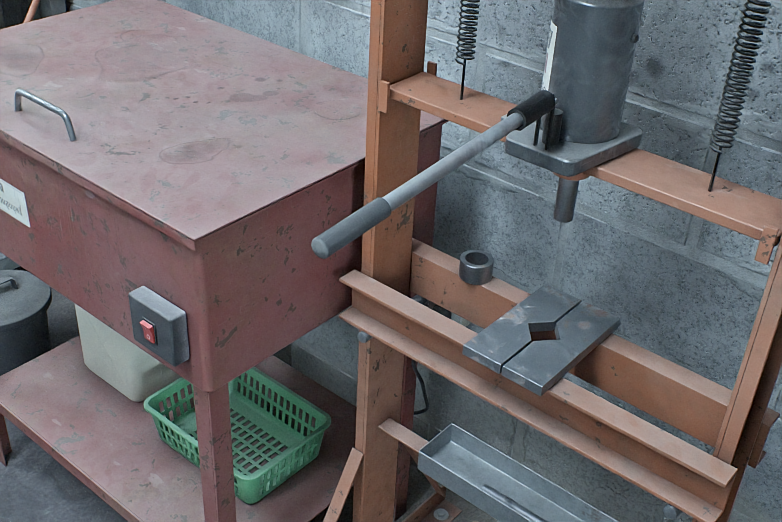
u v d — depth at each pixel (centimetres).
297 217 130.3
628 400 130.5
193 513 168.1
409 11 123.2
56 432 183.3
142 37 169.6
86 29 171.6
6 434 203.5
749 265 136.7
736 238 136.4
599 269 154.4
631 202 145.4
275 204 123.8
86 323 189.9
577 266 157.1
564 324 130.5
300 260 134.6
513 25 146.8
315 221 133.8
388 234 139.7
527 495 148.7
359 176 137.7
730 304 141.4
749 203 102.8
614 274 152.9
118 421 186.6
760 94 125.9
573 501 144.6
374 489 168.1
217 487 142.1
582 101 105.9
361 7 166.0
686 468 115.4
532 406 128.4
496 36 149.7
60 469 202.8
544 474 182.0
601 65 103.5
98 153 131.8
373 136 129.2
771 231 96.3
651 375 126.2
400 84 125.7
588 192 149.8
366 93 153.5
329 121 144.0
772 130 126.7
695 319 146.3
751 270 137.1
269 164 131.5
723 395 122.0
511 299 137.7
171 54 163.5
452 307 146.0
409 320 138.1
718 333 144.6
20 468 202.5
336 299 145.4
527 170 156.0
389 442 165.6
